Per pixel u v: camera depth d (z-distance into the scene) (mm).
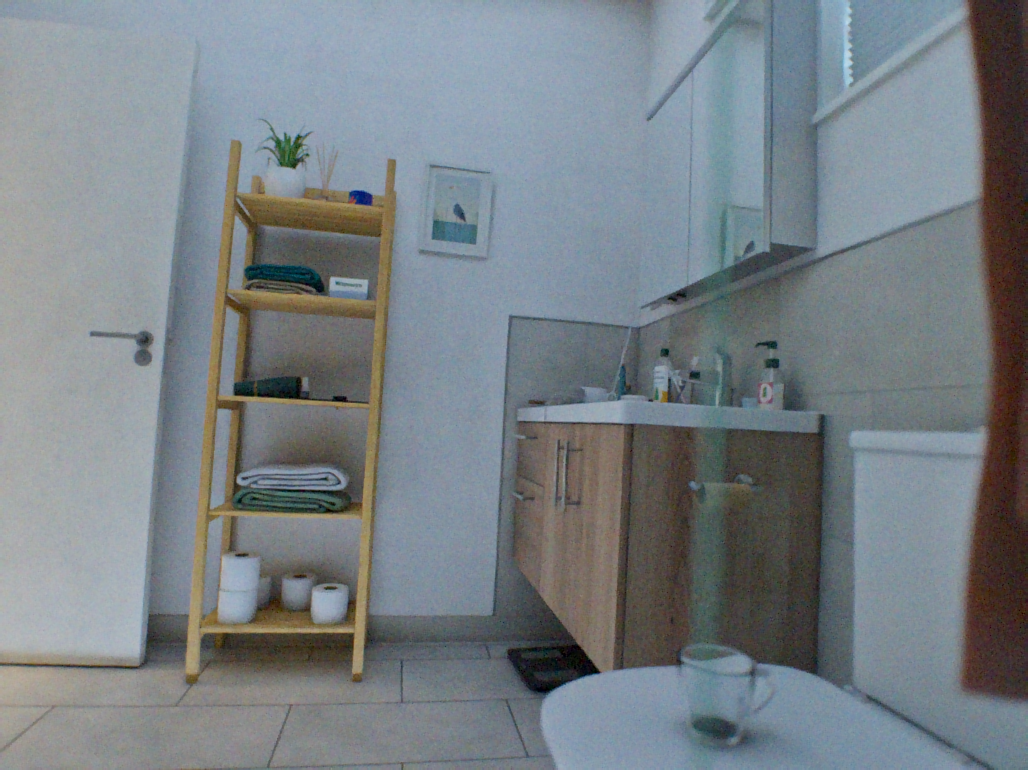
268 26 2090
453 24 2220
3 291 1719
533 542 1839
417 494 2102
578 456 1438
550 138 2268
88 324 1752
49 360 1729
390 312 2118
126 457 1748
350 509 1873
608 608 1173
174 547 1942
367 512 1769
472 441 2149
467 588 2117
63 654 1689
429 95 2188
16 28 1763
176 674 1706
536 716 1593
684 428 1182
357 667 1739
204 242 2011
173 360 1973
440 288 2157
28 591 1684
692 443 1183
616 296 2284
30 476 1703
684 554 1167
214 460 1980
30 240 1739
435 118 2187
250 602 1747
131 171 1795
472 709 1614
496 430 2167
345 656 1924
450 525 2117
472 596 2118
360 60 2146
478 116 2219
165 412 1959
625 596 1143
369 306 1851
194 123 2025
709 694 166
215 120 2039
